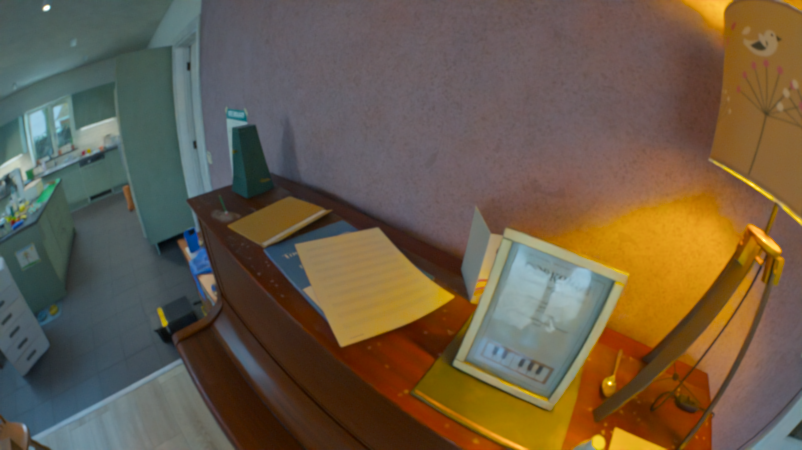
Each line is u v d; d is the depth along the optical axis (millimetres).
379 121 718
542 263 313
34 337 964
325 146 890
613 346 403
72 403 882
